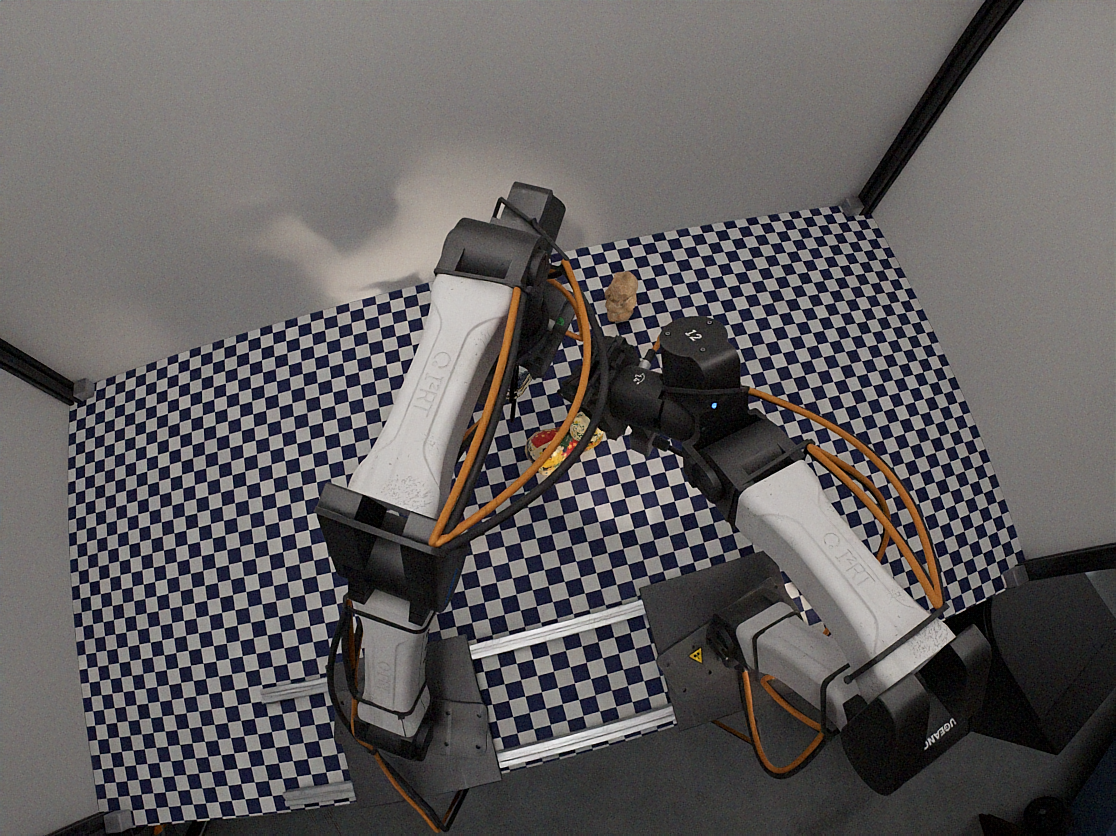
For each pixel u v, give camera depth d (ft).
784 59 2.068
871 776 1.188
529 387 2.852
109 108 1.487
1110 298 1.811
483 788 4.578
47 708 2.104
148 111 1.560
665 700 2.415
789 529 1.346
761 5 1.789
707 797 4.542
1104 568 1.988
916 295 3.038
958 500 2.678
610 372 1.819
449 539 1.203
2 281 1.938
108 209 1.861
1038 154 1.936
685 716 2.314
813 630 1.707
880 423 2.803
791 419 2.807
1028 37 1.808
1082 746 4.518
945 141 2.426
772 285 3.042
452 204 2.515
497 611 2.533
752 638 1.833
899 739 1.022
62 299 2.187
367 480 1.268
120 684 2.384
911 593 2.540
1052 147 1.864
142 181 1.814
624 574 2.583
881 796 4.480
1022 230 2.149
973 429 2.797
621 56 1.940
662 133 2.390
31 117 1.406
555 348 2.060
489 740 2.286
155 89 1.498
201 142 1.767
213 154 1.838
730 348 1.481
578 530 2.643
